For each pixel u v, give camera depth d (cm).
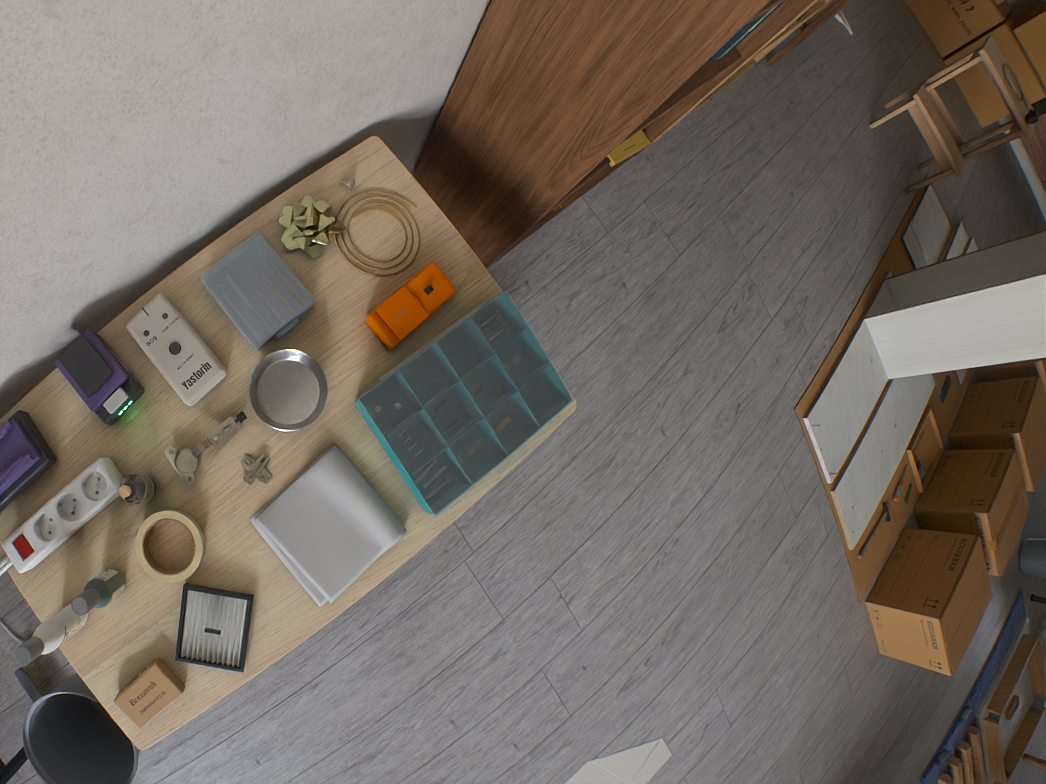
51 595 68.8
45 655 109.5
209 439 68.1
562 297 114.1
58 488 69.3
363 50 52.7
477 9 56.3
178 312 67.7
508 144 72.2
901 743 111.0
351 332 70.6
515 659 110.9
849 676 111.7
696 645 111.6
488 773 109.8
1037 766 102.8
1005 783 110.6
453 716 110.3
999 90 77.0
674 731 110.6
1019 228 122.2
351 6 43.6
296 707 110.0
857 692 111.6
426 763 109.8
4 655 109.3
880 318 107.5
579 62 49.2
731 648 111.6
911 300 107.7
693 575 112.2
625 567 112.0
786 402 114.4
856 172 118.9
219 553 69.4
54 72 30.4
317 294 70.7
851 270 116.9
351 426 70.2
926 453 114.5
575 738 110.3
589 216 115.1
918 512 112.5
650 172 116.0
